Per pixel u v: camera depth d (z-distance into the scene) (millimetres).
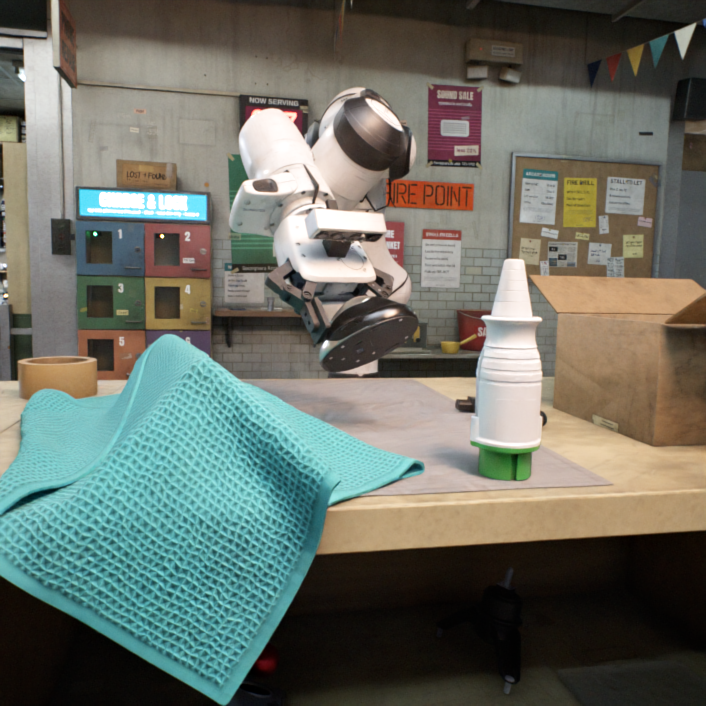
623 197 3569
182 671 436
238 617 443
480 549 1126
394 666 933
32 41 2937
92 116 3000
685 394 660
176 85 3059
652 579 1116
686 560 1033
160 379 540
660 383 653
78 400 820
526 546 1144
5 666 673
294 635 1009
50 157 2980
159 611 431
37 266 3041
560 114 3460
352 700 854
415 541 471
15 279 3191
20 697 722
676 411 660
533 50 3393
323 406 832
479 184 3410
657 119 3577
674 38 3546
